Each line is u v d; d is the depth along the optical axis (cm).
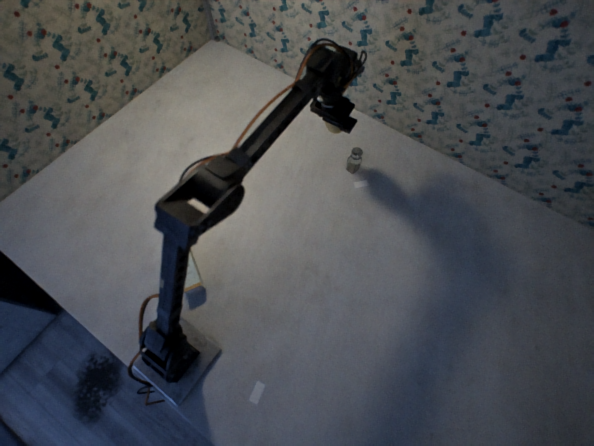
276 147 116.9
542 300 94.0
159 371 73.0
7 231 100.0
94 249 98.0
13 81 90.2
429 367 85.3
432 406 81.3
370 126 122.4
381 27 95.2
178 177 110.2
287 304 91.9
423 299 93.4
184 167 112.1
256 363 84.8
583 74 75.2
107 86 114.2
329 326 89.4
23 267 95.0
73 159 112.6
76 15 94.5
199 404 80.4
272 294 93.1
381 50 100.8
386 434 78.4
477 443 78.0
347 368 84.8
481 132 101.7
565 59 75.1
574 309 93.0
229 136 118.7
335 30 105.0
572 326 90.9
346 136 119.9
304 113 124.6
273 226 102.8
